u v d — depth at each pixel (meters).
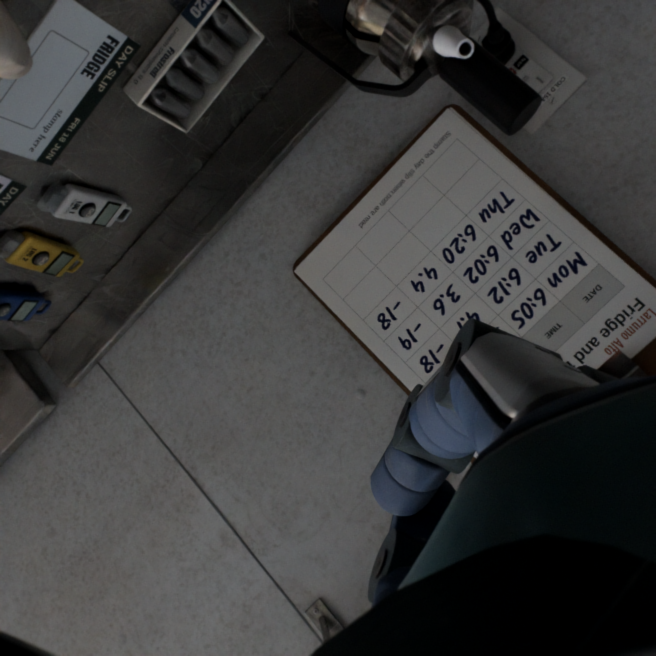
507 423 0.068
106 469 0.745
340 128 0.689
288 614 0.674
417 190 0.634
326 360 0.678
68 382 0.742
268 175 0.698
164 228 0.718
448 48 0.429
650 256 0.596
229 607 0.693
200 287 0.725
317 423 0.677
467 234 0.619
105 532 0.741
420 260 0.630
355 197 0.679
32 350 0.783
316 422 0.677
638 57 0.609
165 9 0.519
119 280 0.731
